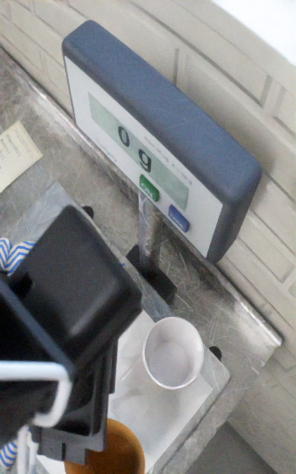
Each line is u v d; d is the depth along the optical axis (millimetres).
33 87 821
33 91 831
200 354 509
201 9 360
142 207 484
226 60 382
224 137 325
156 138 336
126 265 633
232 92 406
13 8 684
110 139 409
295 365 689
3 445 192
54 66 713
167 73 472
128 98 338
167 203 397
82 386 279
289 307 585
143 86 341
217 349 677
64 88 742
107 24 499
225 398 658
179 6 381
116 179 769
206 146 321
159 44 447
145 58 486
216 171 314
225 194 311
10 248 637
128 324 238
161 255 742
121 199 778
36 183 787
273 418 993
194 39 398
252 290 650
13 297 188
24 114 844
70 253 206
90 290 201
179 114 331
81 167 800
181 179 345
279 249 516
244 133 432
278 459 1245
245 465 1426
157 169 367
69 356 201
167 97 337
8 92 866
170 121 329
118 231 756
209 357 588
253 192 329
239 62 370
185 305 712
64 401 185
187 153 321
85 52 355
